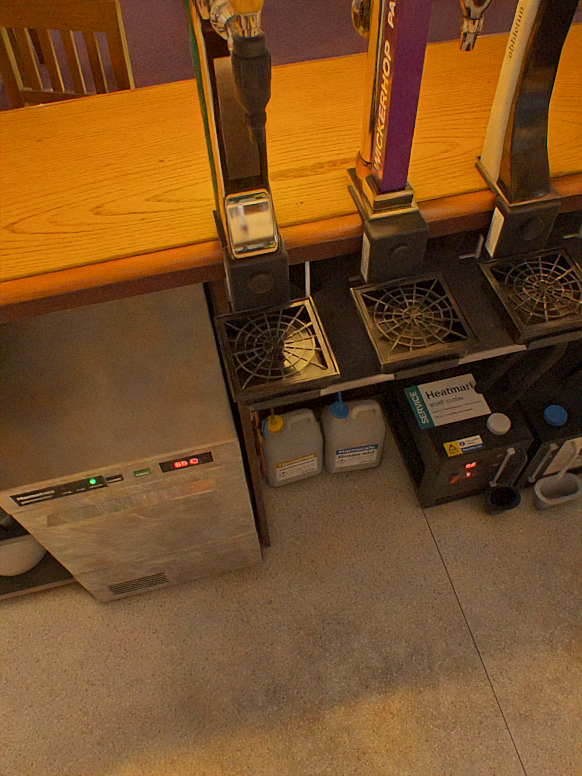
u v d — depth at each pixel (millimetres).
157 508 1298
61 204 964
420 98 1105
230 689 1574
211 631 1657
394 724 1518
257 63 542
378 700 1550
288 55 3356
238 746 1500
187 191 972
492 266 978
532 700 1538
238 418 1398
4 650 1641
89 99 1135
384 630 1647
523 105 860
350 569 1743
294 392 888
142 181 990
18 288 869
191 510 1345
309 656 1615
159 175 998
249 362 935
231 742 1505
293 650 1624
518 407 1680
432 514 1829
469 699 1545
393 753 1482
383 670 1590
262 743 1503
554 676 1568
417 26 698
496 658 1598
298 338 958
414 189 960
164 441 1143
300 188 969
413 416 1710
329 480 1902
